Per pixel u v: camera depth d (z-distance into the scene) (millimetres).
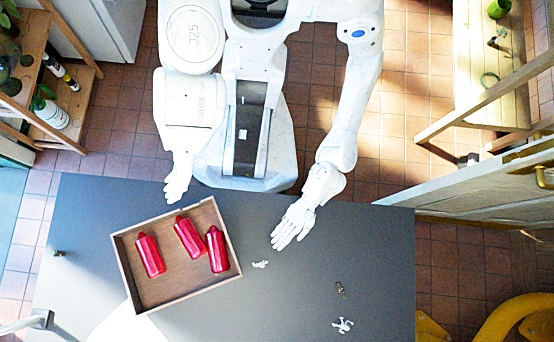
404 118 1868
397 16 2007
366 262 983
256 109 1087
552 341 1589
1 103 1205
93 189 1038
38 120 1389
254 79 923
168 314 958
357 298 962
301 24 2001
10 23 1305
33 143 1751
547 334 1584
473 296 1665
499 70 1598
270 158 1431
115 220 1017
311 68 1941
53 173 1822
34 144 1756
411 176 1798
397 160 1818
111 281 979
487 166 864
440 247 1717
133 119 1882
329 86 1916
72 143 1677
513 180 896
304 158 1827
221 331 947
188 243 870
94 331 946
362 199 1774
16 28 1346
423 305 1658
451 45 1962
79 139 1746
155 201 1028
